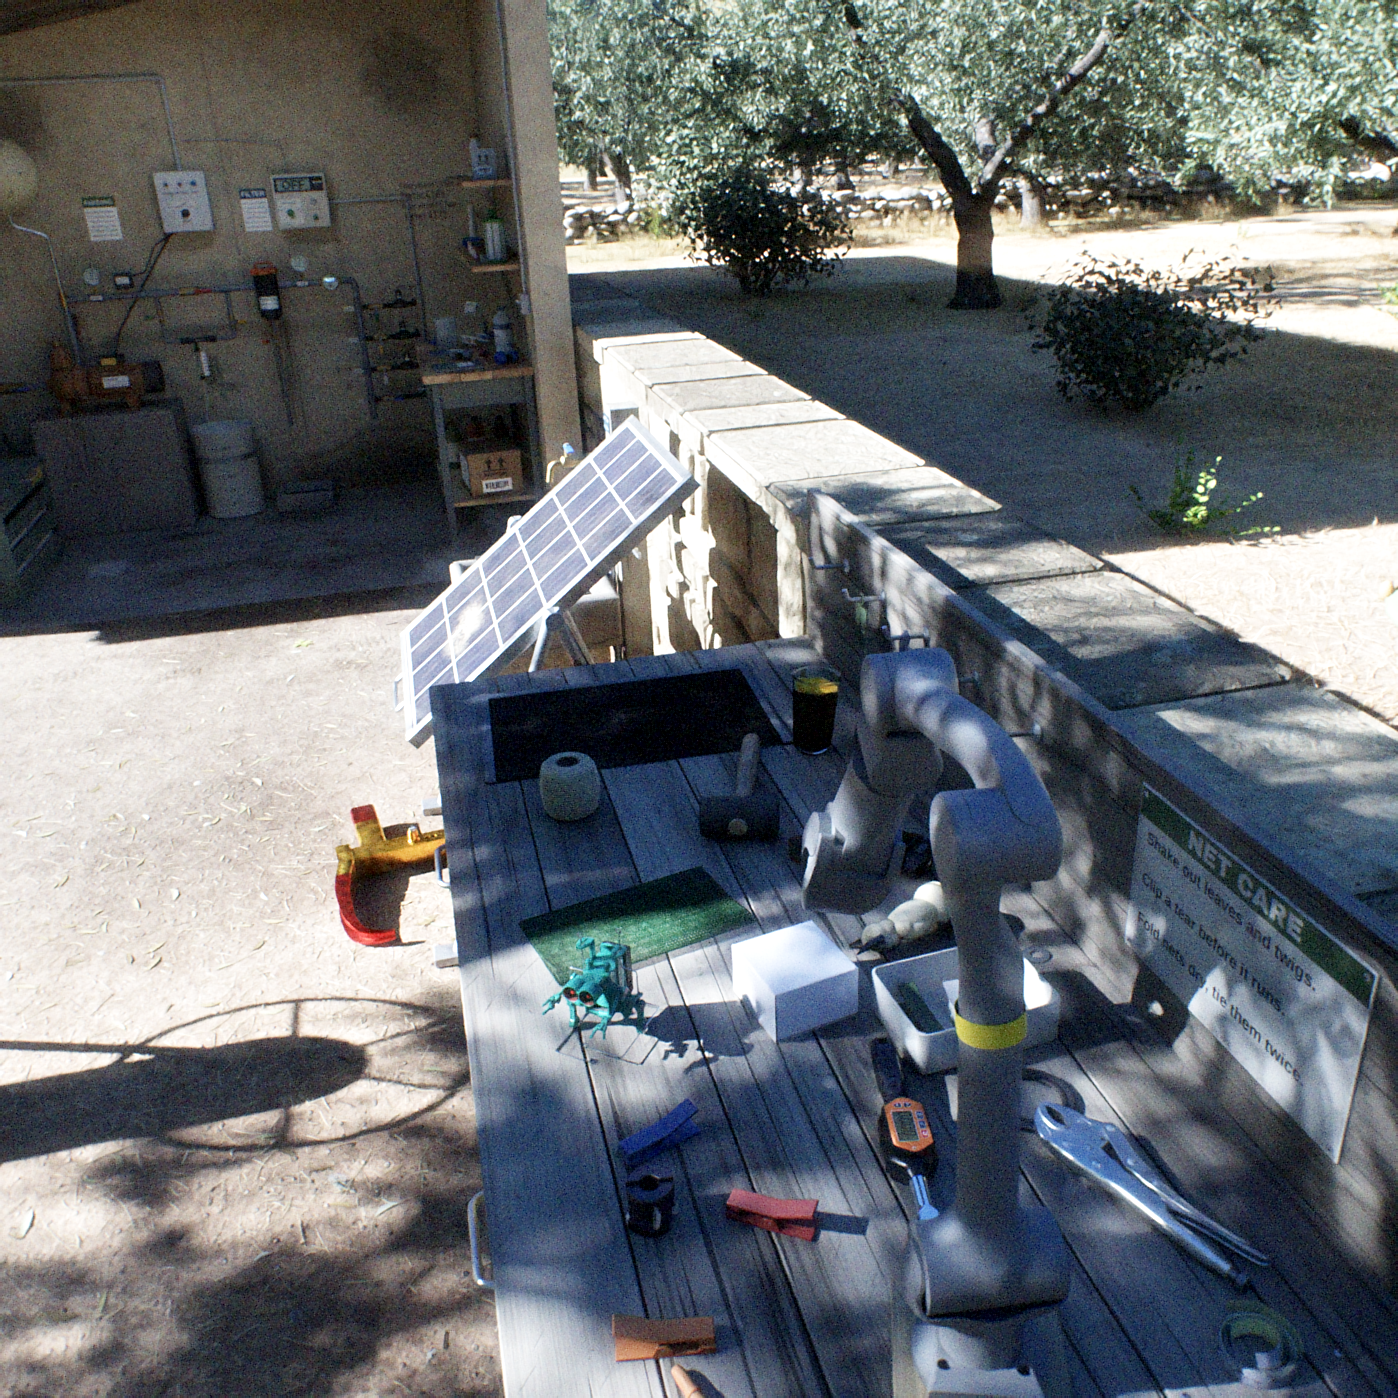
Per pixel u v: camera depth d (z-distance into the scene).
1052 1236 0.924
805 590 2.657
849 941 1.521
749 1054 1.344
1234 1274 1.049
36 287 6.302
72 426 6.225
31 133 6.043
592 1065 1.339
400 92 6.345
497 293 6.760
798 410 3.470
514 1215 1.157
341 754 4.000
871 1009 1.403
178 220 6.257
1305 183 23.349
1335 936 1.044
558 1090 1.306
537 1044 1.374
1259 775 1.468
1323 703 1.637
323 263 6.570
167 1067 2.664
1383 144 16.790
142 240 6.332
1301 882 1.078
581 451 5.460
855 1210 1.145
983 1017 0.856
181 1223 2.271
